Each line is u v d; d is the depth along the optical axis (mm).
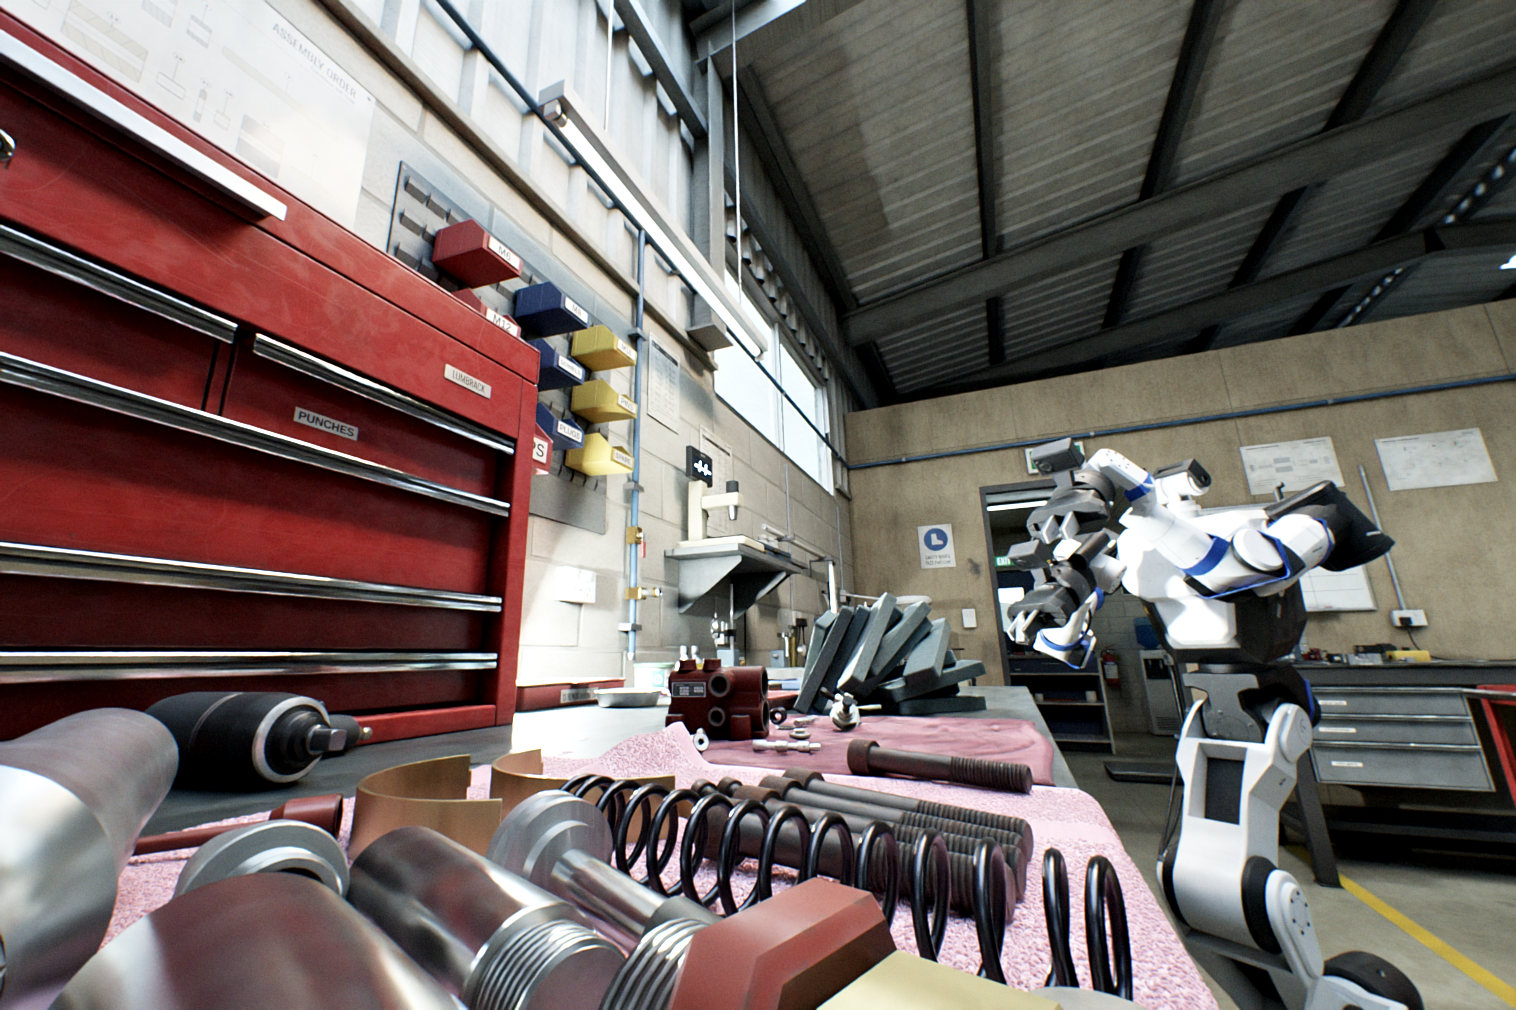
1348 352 3584
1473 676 2554
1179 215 4181
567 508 1528
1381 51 3538
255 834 142
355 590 585
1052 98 3552
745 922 72
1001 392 4341
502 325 1185
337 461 584
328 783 395
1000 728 603
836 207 4107
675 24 2565
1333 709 2727
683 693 580
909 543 4357
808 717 659
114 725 188
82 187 433
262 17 975
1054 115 3648
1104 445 3994
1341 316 6764
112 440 454
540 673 1377
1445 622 3157
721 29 2665
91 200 437
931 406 4524
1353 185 4706
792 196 3722
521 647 1336
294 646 553
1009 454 4221
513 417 806
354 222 1081
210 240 503
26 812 106
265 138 956
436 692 682
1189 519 1302
